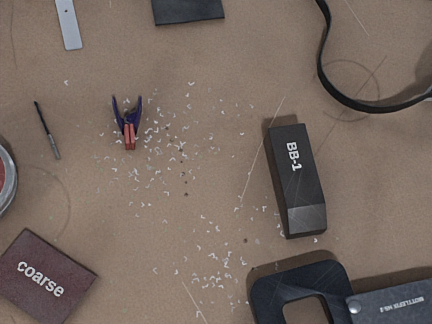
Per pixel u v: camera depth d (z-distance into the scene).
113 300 0.649
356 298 0.642
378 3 0.780
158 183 0.690
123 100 0.716
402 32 0.771
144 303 0.650
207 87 0.729
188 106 0.720
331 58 0.753
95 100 0.713
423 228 0.698
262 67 0.742
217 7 0.754
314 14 0.769
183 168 0.697
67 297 0.639
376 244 0.688
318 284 0.648
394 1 0.783
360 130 0.728
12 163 0.656
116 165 0.692
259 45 0.751
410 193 0.709
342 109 0.734
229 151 0.708
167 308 0.651
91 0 0.751
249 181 0.699
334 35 0.763
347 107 0.735
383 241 0.690
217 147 0.708
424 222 0.700
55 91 0.713
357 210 0.698
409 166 0.719
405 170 0.717
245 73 0.738
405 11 0.780
